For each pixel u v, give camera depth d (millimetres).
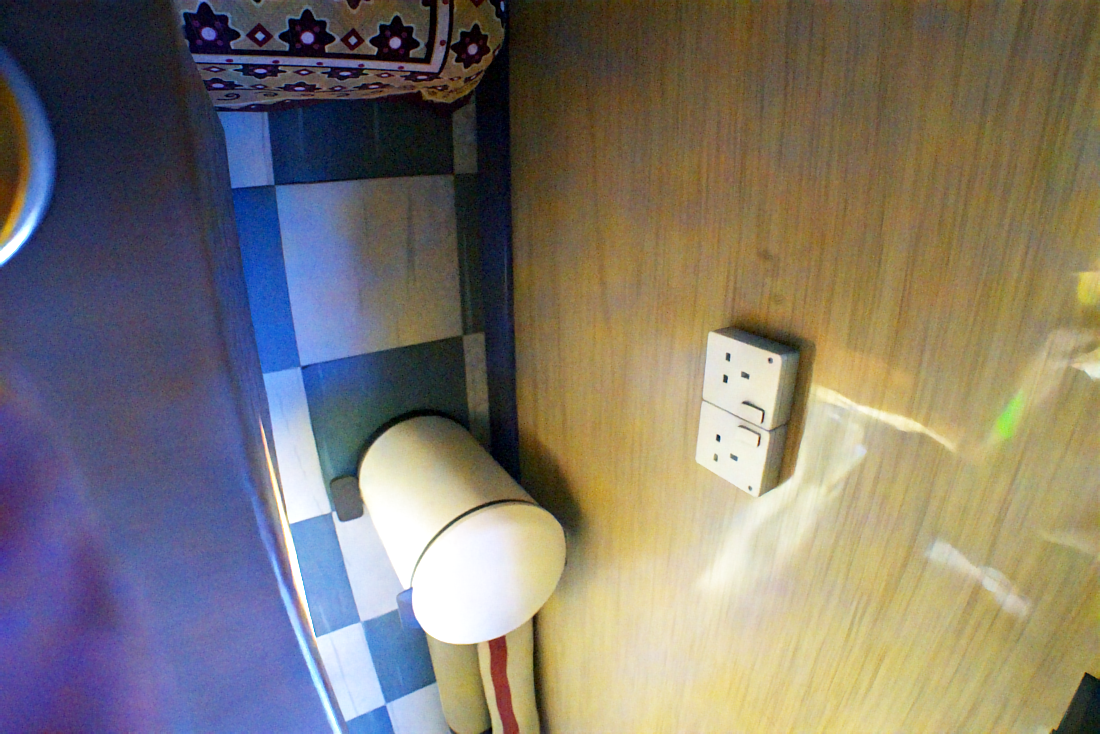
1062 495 283
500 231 869
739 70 432
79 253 101
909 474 372
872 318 379
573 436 814
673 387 595
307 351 832
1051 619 296
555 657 1073
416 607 666
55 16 88
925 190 325
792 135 404
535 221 788
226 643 147
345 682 1059
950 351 332
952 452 341
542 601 776
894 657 401
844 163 372
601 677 900
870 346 385
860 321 388
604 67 583
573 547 889
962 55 284
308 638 165
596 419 748
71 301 103
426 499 738
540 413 896
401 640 1113
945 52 292
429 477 778
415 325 928
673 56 492
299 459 874
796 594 488
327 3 367
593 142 631
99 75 94
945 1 284
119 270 107
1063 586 288
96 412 112
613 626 823
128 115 99
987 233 297
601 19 568
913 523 374
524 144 773
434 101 595
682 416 591
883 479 392
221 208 390
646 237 585
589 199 662
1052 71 249
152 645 133
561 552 771
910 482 372
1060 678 296
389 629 1086
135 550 125
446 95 568
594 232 667
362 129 776
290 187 743
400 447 869
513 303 903
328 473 912
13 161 77
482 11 437
